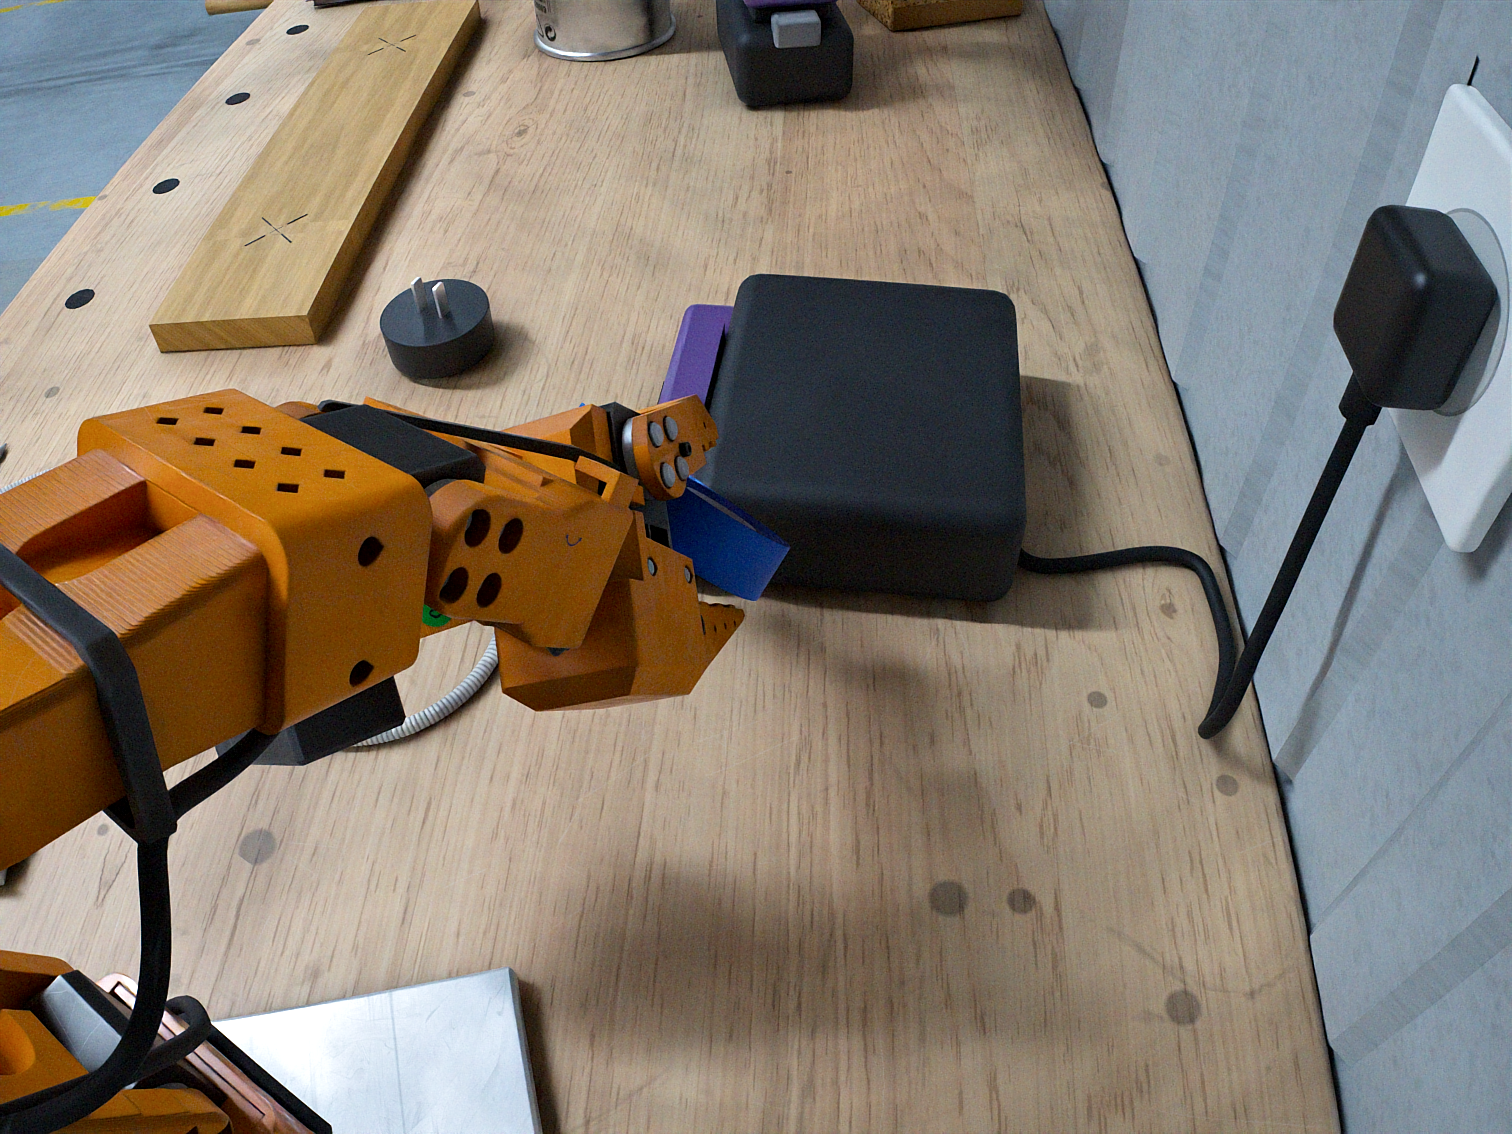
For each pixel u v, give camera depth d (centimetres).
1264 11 36.7
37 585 13.0
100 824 36.5
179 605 13.4
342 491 15.6
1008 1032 31.5
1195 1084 30.1
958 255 56.7
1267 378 38.1
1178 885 34.3
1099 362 51.0
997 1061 31.0
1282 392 36.9
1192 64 46.9
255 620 14.6
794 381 42.8
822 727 38.7
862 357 43.6
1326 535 34.3
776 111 67.4
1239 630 40.9
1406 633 28.7
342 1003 31.5
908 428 40.9
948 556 39.6
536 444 22.1
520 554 19.3
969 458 39.9
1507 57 22.7
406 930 34.1
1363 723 31.1
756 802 36.9
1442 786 25.5
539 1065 31.3
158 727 13.7
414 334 49.8
